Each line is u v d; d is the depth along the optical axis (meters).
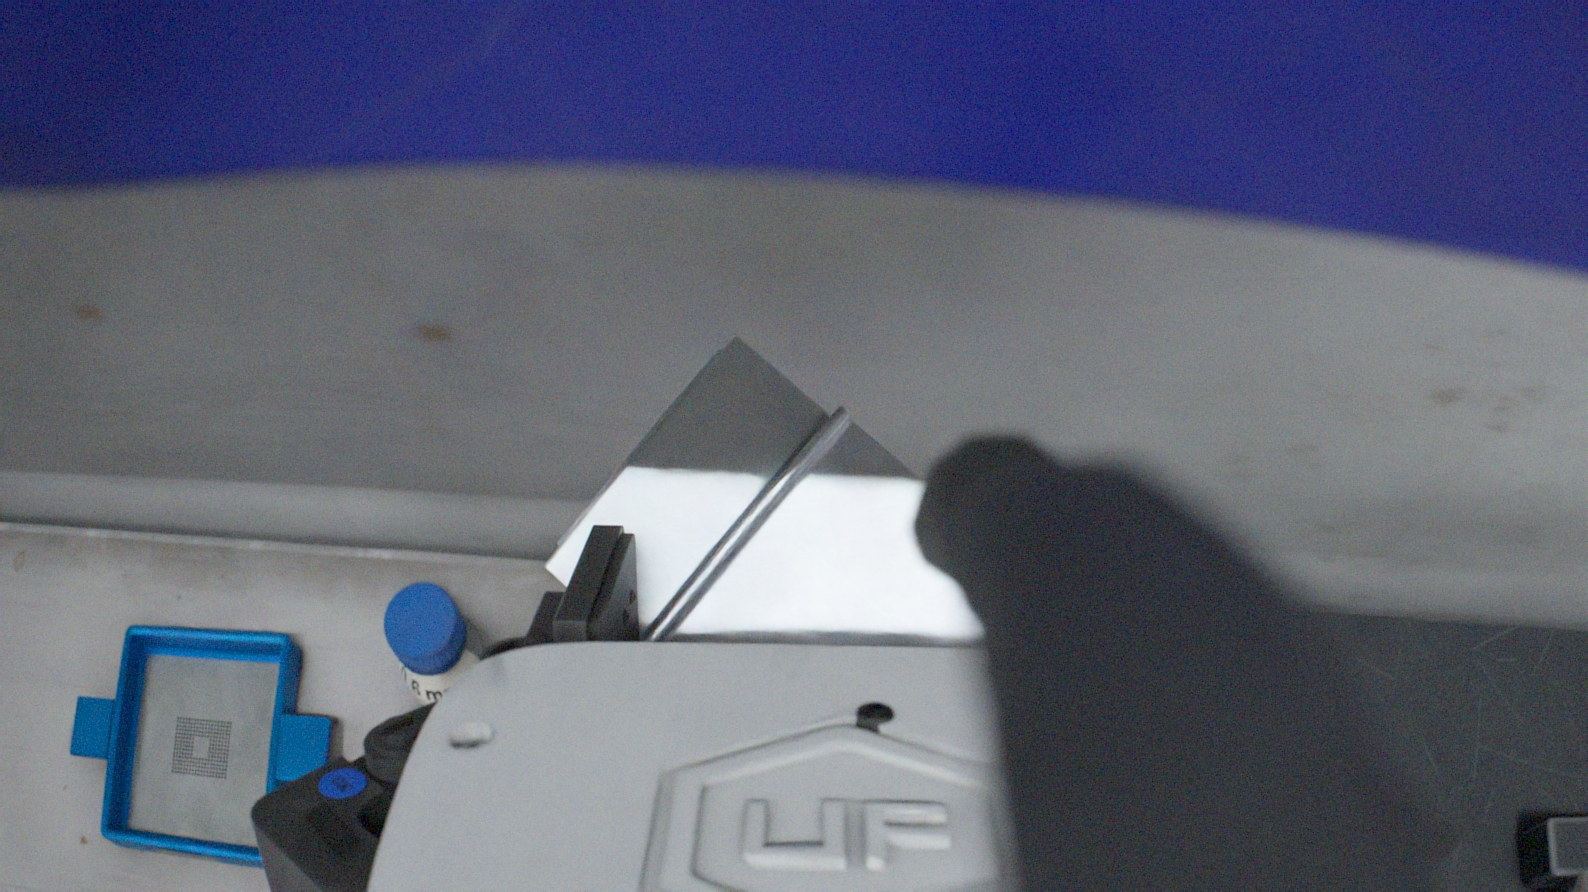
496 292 0.330
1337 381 0.380
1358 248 0.324
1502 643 0.382
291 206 0.285
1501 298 0.342
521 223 0.305
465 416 0.386
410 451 0.404
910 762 0.142
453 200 0.294
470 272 0.321
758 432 0.241
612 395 0.380
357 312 0.332
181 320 0.322
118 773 0.392
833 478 0.228
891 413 0.394
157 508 0.430
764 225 0.313
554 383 0.373
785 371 0.372
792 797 0.135
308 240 0.299
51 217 0.268
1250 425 0.403
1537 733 0.372
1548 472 0.429
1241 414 0.397
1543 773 0.368
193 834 0.399
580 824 0.125
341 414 0.380
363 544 0.466
